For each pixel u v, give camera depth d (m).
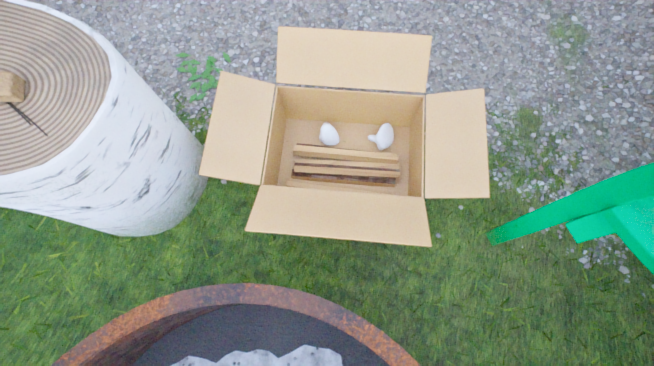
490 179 0.935
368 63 0.817
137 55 1.073
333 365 0.786
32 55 0.569
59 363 0.597
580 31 1.073
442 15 1.100
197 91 1.030
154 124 0.667
